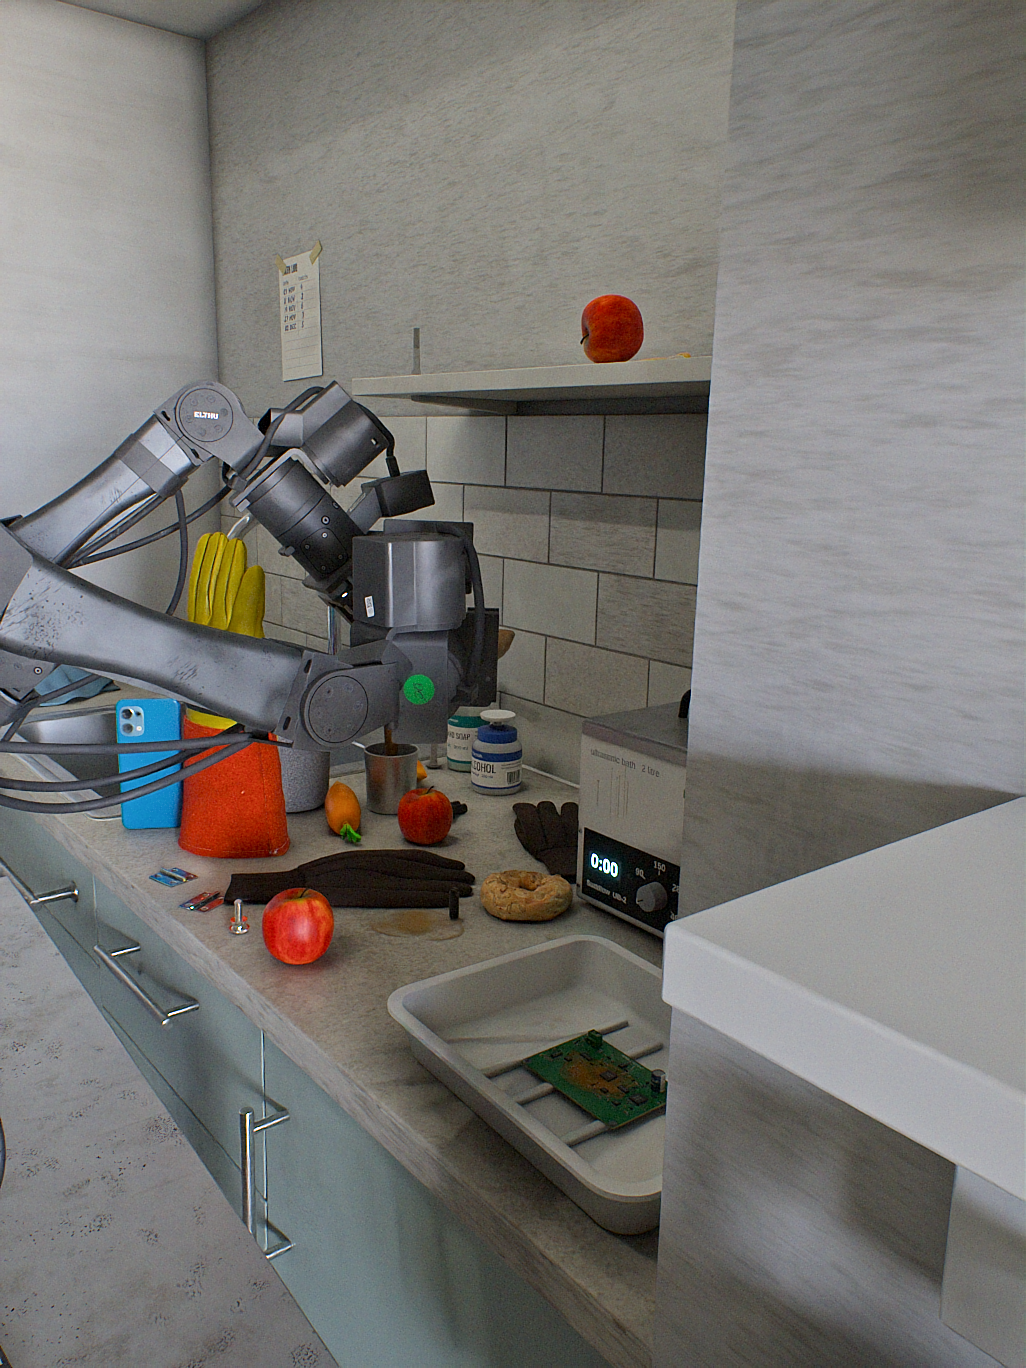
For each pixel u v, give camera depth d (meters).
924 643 0.377
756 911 0.259
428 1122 0.751
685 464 1.279
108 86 2.026
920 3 0.354
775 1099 0.455
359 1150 0.850
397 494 0.960
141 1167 0.757
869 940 0.245
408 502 0.965
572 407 1.430
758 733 0.439
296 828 1.314
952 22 0.347
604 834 1.063
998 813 0.335
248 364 2.138
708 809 0.465
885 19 0.364
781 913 0.258
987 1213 0.365
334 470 0.930
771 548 0.423
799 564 0.414
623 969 0.902
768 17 0.398
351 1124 0.855
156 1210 0.716
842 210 0.383
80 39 1.984
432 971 0.965
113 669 0.584
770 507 0.421
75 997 0.982
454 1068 0.740
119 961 1.273
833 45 0.379
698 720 0.463
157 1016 1.059
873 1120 0.418
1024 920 0.258
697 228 1.236
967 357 0.354
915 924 0.254
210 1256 0.677
